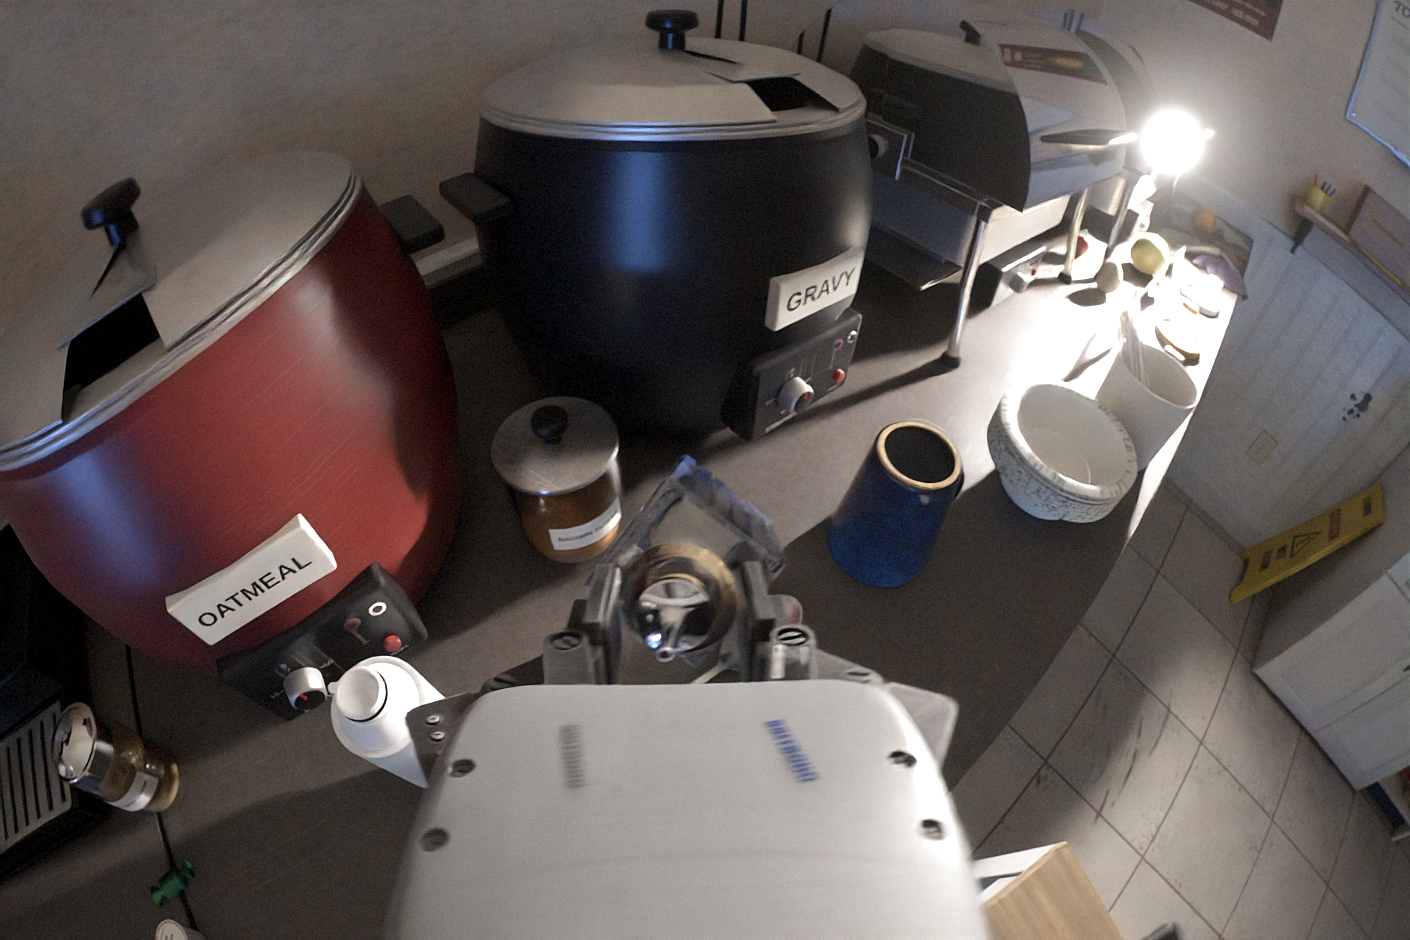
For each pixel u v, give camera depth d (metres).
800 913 0.065
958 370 0.609
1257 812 0.929
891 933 0.061
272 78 0.358
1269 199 0.993
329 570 0.269
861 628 0.418
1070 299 0.731
